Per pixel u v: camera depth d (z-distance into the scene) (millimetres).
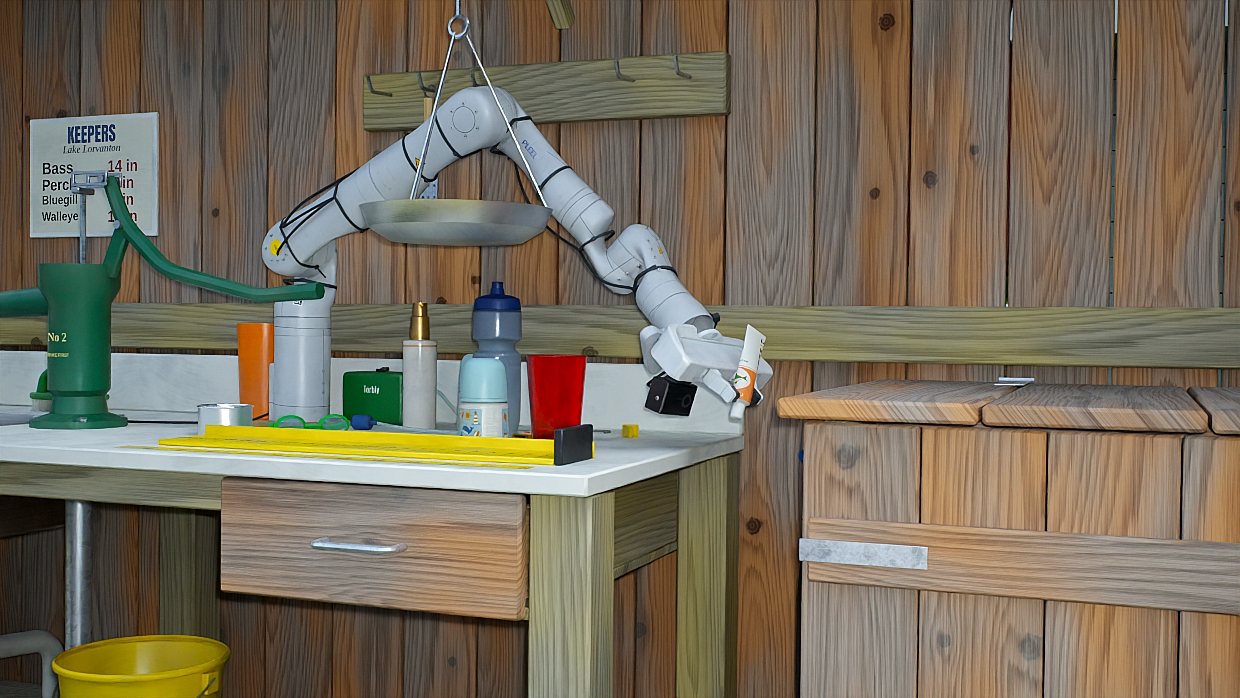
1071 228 1993
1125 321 1933
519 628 2330
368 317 2388
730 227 2182
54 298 2114
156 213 2589
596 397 2210
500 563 1572
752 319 2133
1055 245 2001
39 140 2689
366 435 1838
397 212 1779
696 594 2082
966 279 2048
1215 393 1679
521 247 2318
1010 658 1387
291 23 2481
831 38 2118
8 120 2728
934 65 2060
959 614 1405
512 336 1966
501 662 2343
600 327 2227
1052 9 1998
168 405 2524
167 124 2585
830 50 2119
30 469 1847
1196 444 1320
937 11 2058
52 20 2683
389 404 2235
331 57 2451
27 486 1849
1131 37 1959
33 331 2666
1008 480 1385
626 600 2257
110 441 1891
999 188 2028
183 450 1764
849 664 1447
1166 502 1330
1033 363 1980
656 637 2238
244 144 2521
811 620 1462
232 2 2526
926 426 1418
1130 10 1959
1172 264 1943
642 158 2235
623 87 2207
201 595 2449
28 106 2708
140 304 2571
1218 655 1315
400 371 2343
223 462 1700
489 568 1578
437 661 2388
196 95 2560
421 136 2001
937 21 2058
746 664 2183
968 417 1377
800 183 2139
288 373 2168
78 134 2653
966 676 1403
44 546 2709
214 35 2542
